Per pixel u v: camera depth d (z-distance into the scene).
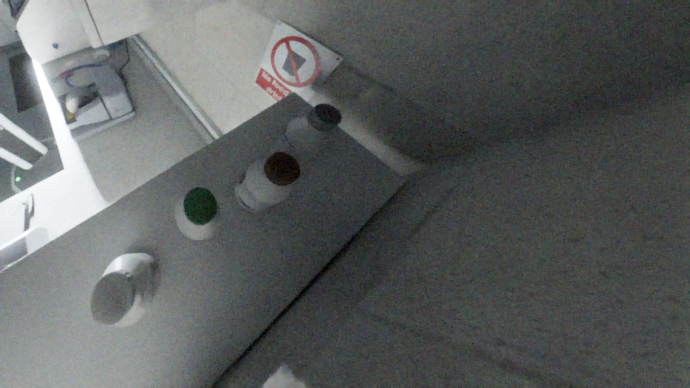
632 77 0.149
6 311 0.214
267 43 0.420
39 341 0.201
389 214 0.240
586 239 0.098
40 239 0.708
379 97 0.292
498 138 0.215
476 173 0.198
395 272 0.159
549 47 0.170
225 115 0.723
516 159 0.178
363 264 0.193
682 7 0.128
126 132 1.023
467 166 0.218
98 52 1.364
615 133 0.136
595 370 0.067
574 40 0.160
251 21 0.431
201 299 0.216
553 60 0.171
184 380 0.184
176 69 0.934
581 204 0.113
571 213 0.112
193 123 1.015
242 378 0.170
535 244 0.111
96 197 0.845
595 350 0.070
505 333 0.089
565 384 0.069
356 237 0.245
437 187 0.222
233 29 0.489
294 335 0.173
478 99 0.215
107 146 0.980
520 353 0.081
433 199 0.208
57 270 0.233
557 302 0.086
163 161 0.929
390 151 0.311
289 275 0.225
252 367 0.173
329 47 0.320
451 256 0.138
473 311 0.103
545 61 0.174
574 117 0.174
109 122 1.014
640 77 0.147
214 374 0.186
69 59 1.362
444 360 0.094
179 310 0.211
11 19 2.600
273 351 0.173
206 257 0.237
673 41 0.134
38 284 0.226
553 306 0.086
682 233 0.080
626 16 0.142
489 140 0.221
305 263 0.231
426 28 0.224
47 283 0.227
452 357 0.093
